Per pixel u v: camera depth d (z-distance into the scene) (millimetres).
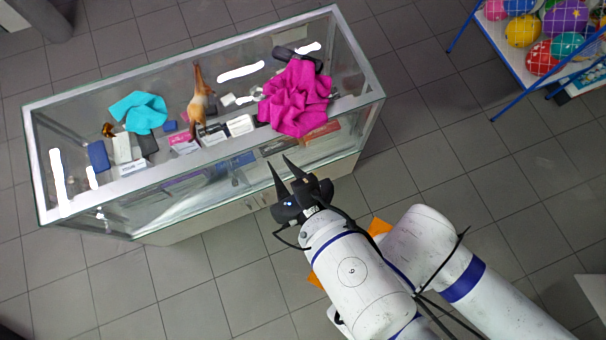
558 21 1671
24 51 2376
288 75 1132
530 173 2087
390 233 609
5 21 2340
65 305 1846
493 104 2240
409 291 559
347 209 2015
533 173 2087
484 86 2284
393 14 2479
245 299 1855
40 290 1870
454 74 2314
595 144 2148
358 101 1133
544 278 1890
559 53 1602
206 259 1923
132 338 1794
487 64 2340
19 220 1995
